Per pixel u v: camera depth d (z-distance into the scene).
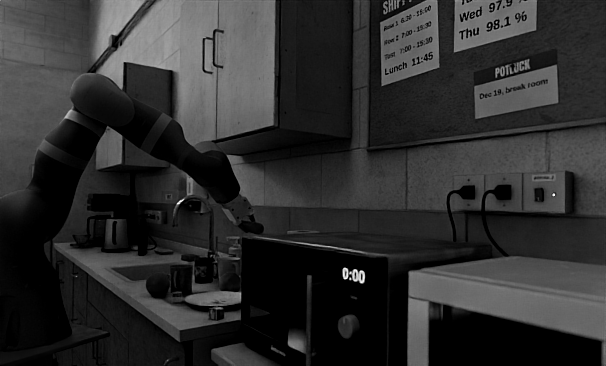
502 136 1.042
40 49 5.115
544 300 0.549
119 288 1.604
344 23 1.449
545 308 0.548
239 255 1.885
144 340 1.393
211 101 1.635
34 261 1.221
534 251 0.977
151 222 3.087
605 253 0.863
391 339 0.770
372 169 1.393
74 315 2.496
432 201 1.204
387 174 1.341
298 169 1.722
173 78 2.895
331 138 1.511
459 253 0.899
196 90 1.755
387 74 1.327
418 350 0.708
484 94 1.065
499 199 1.013
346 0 1.455
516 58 1.002
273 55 1.286
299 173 1.716
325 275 0.857
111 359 1.750
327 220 1.572
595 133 0.881
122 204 3.110
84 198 3.358
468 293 0.636
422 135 1.218
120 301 1.652
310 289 0.830
